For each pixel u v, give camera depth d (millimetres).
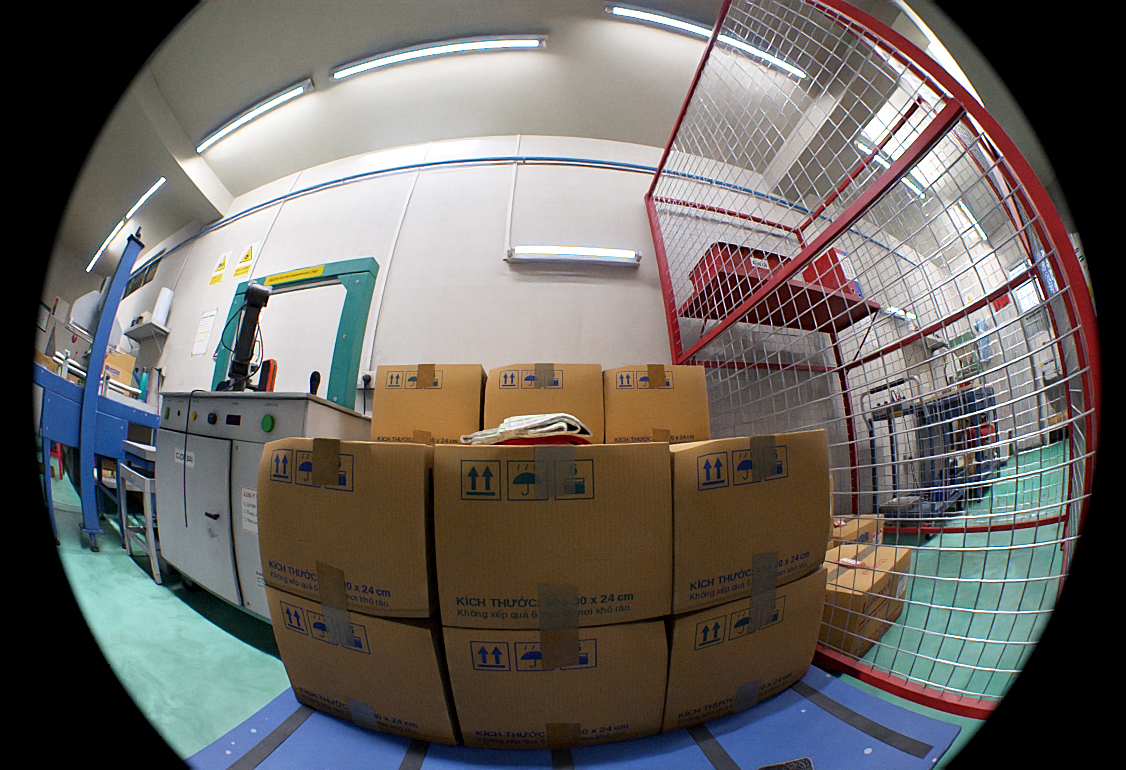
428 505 383
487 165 1631
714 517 395
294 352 1264
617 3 796
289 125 1143
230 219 1391
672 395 868
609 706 317
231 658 315
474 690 307
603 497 392
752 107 1345
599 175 1677
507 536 369
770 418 1408
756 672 335
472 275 1436
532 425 521
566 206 1588
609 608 357
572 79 1324
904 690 155
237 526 523
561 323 1416
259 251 1365
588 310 1444
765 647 347
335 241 1428
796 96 1146
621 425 836
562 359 1377
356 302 954
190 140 681
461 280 1425
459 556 356
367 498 359
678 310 1381
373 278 1023
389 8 656
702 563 378
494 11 840
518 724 297
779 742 202
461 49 1030
